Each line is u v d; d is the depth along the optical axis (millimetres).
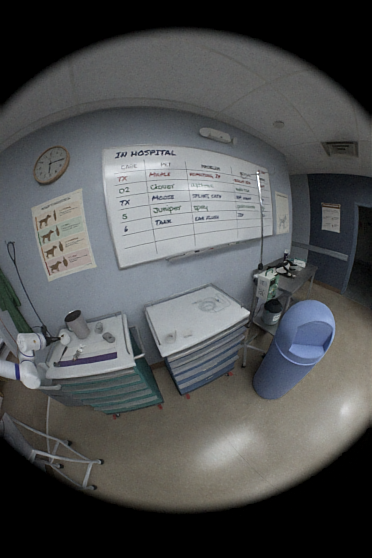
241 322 830
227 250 1289
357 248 2538
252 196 1218
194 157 872
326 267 2028
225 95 420
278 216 1519
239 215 1213
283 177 1395
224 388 1041
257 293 1046
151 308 1042
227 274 1380
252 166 1110
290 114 399
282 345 653
